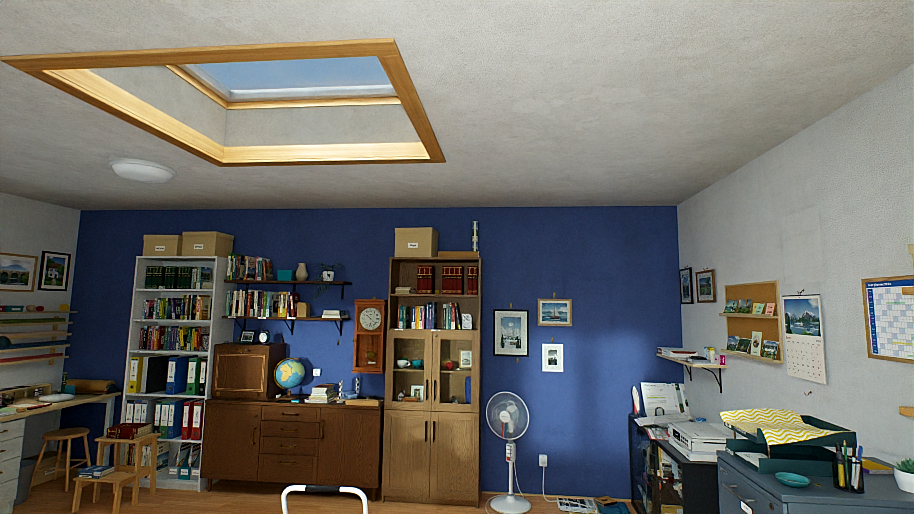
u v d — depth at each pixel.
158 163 3.074
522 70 1.801
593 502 3.816
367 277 4.321
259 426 3.879
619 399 3.966
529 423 4.019
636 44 1.613
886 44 1.591
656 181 3.339
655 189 3.562
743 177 2.945
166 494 3.857
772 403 2.616
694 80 1.860
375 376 4.205
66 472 3.883
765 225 2.692
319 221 4.435
